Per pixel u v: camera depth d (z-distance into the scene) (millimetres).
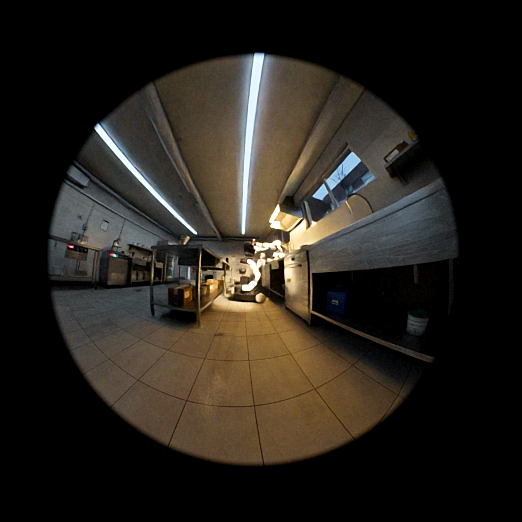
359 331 309
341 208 971
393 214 164
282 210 1931
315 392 162
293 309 1198
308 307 890
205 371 309
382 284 461
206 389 199
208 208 2841
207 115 432
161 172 1146
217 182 1856
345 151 595
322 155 974
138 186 1163
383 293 450
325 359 345
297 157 1186
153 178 1189
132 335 317
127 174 706
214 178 1724
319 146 846
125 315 478
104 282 763
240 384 260
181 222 3461
